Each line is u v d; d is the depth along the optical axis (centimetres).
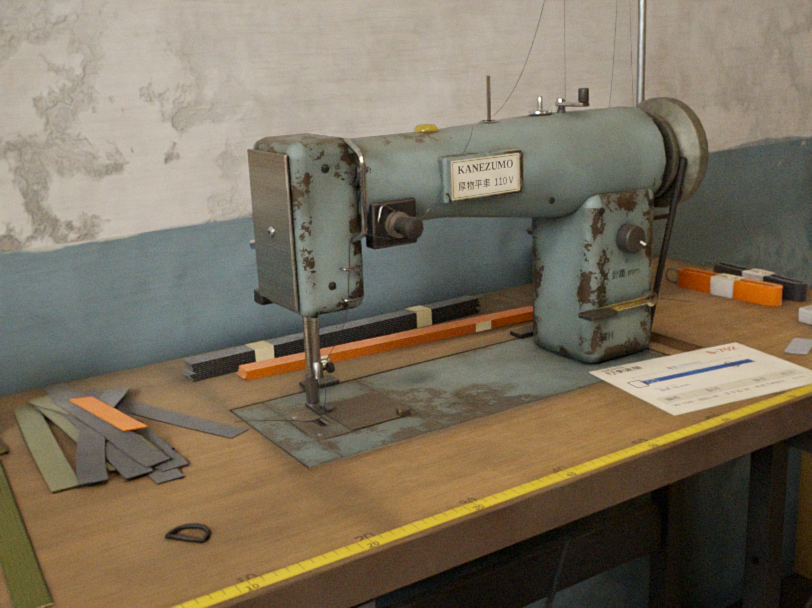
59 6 106.5
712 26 162.2
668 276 150.4
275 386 109.5
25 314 111.0
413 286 139.6
